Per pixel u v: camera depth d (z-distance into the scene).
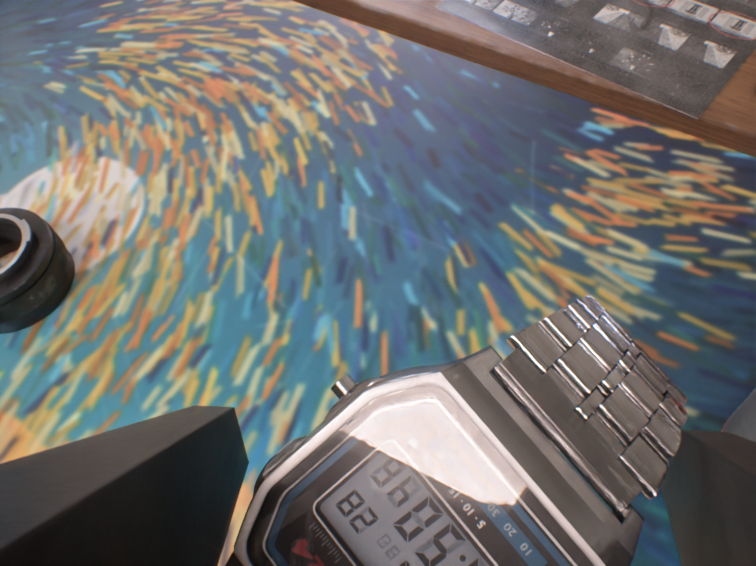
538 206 0.349
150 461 0.058
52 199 0.382
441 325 0.315
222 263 0.346
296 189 0.370
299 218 0.359
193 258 0.350
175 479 0.064
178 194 0.376
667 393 0.074
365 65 0.424
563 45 0.546
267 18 0.460
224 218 0.363
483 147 0.376
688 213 0.339
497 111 0.391
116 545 0.053
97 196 0.380
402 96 0.405
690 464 0.073
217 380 0.309
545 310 0.315
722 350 0.296
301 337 0.318
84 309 0.337
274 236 0.353
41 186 0.388
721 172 0.352
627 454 0.066
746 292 0.311
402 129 0.389
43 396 0.312
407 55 0.426
